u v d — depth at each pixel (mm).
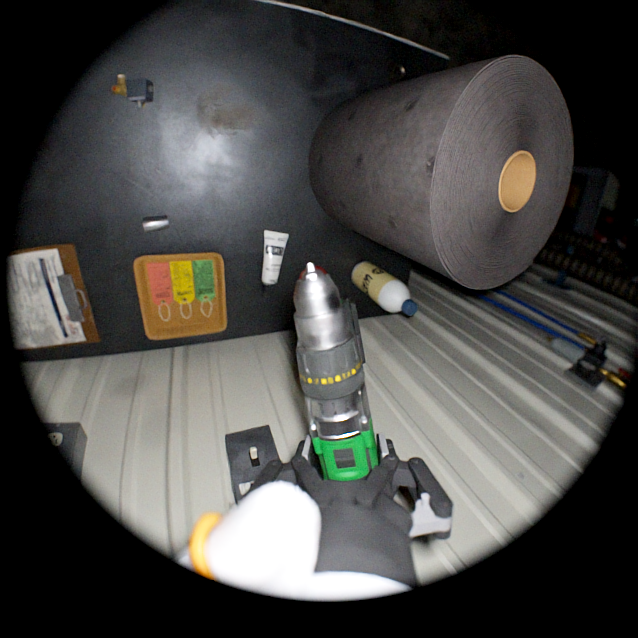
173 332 624
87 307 542
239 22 467
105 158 467
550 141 355
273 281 662
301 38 520
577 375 660
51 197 447
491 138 310
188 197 554
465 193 324
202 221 583
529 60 289
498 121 304
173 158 516
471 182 321
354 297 828
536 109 323
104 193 487
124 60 416
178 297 613
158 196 530
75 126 423
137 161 492
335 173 509
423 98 325
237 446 404
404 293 645
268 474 195
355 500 158
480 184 329
